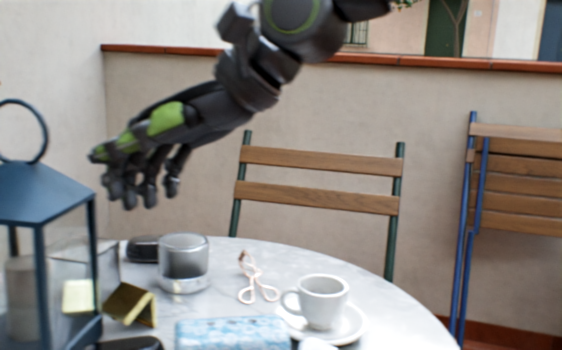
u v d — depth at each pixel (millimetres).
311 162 1330
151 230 2354
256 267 827
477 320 1994
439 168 1917
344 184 2038
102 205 2349
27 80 1843
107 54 2232
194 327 552
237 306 705
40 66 1895
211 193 2223
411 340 640
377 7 423
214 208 2234
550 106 1764
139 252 821
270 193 1334
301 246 2149
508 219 1724
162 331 638
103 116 2285
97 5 2164
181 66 2140
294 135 2057
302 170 2078
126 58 2208
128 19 2384
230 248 898
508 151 1726
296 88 2015
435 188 1936
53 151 2008
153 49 2132
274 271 816
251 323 594
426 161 1926
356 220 2054
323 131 2019
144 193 523
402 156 1297
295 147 2066
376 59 1876
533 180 1704
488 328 1980
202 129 504
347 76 1947
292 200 1319
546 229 1692
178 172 544
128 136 467
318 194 1309
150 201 520
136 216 2362
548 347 1928
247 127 2110
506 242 1901
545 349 1933
